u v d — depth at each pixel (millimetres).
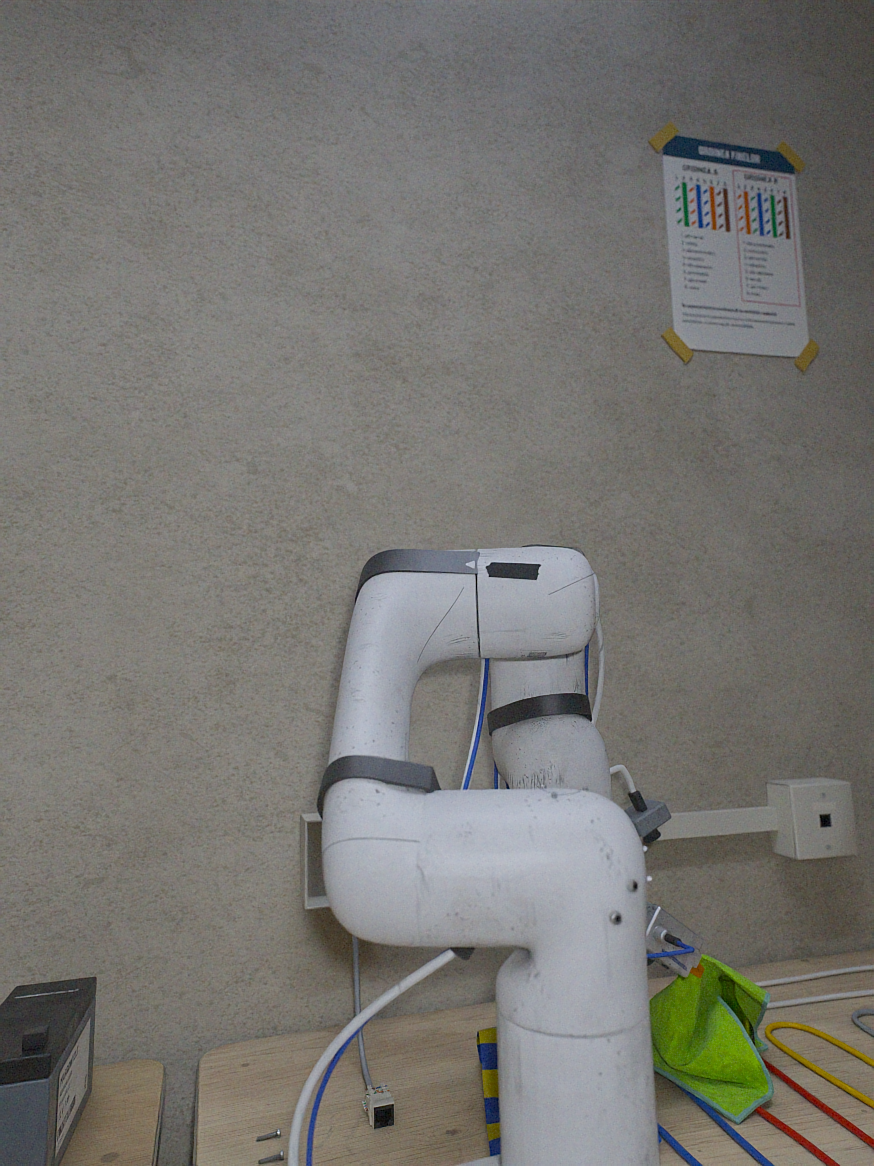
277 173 921
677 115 1092
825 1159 576
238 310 888
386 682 490
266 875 824
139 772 802
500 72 1021
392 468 916
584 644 558
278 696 849
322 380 906
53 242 842
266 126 924
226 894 811
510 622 540
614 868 400
